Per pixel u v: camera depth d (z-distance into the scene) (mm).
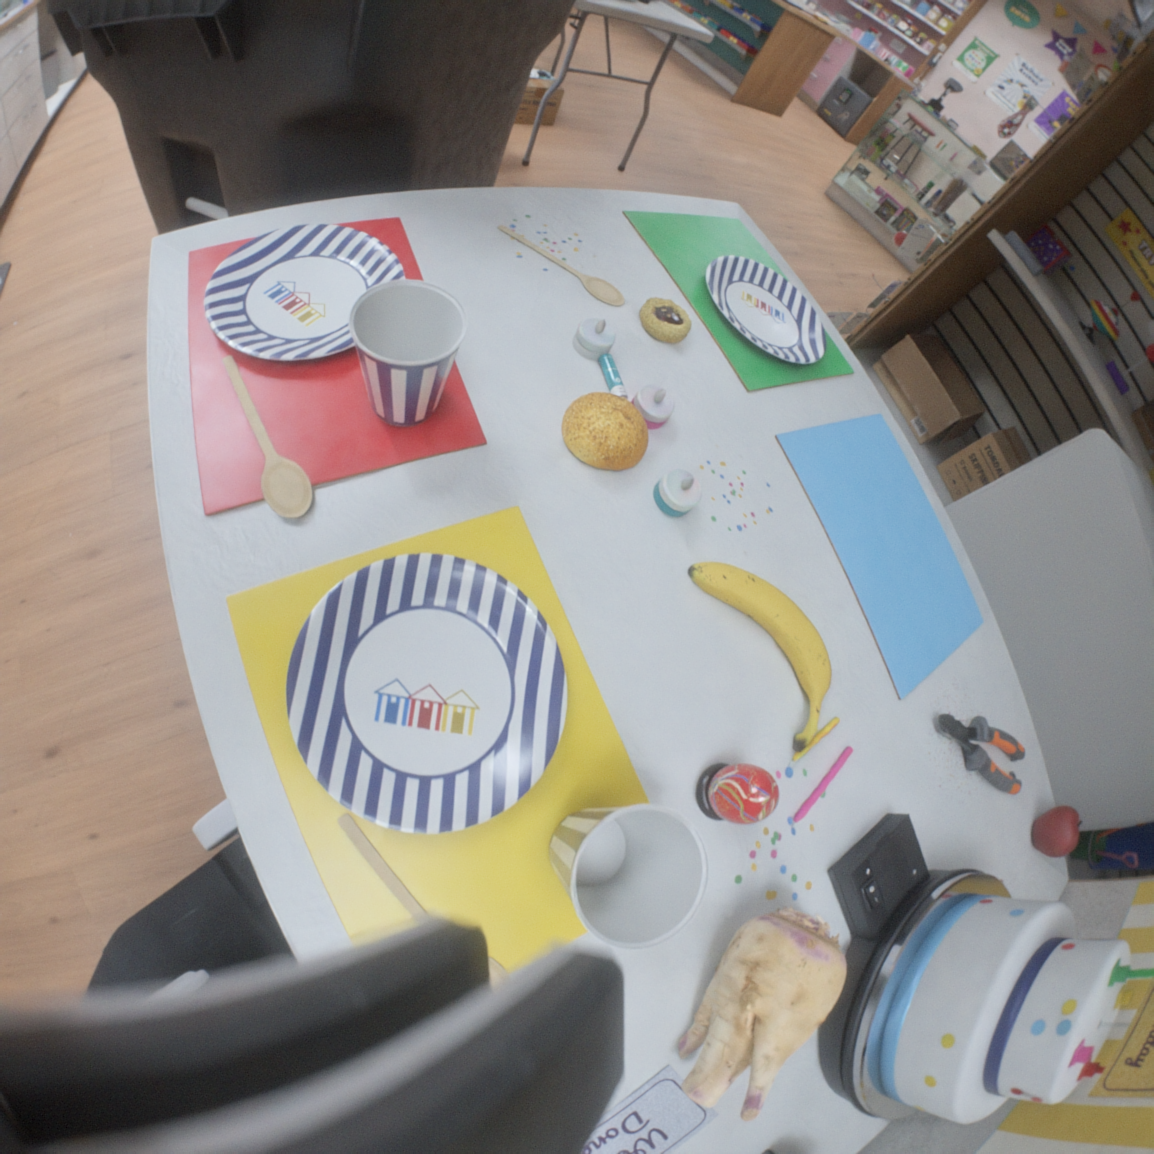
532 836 309
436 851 288
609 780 336
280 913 249
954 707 468
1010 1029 187
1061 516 833
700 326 533
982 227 1077
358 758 292
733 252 611
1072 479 809
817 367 573
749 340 546
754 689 399
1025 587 909
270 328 372
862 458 539
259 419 344
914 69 2806
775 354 528
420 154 650
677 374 493
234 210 635
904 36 2574
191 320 353
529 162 1756
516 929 284
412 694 317
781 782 378
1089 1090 132
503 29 562
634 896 276
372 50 402
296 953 245
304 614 313
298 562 327
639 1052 274
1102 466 735
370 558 339
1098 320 1036
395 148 604
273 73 404
